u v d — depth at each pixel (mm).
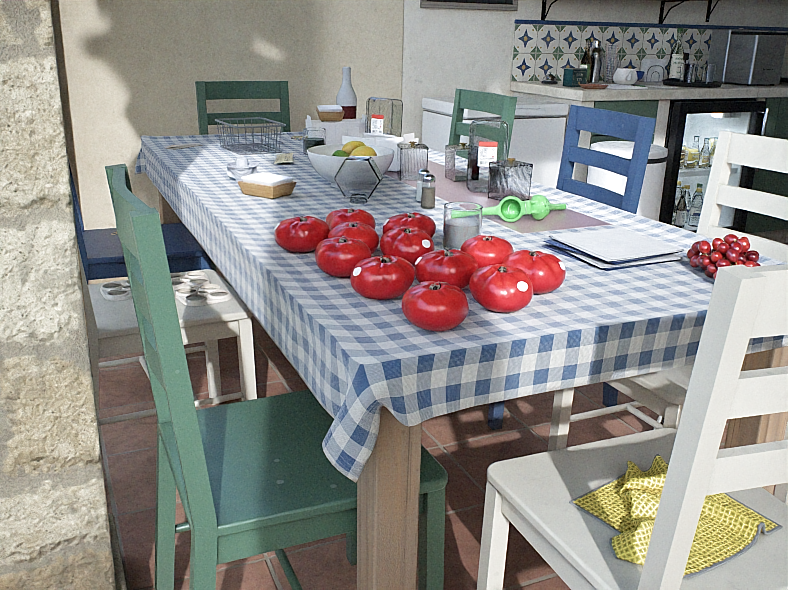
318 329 1173
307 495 1279
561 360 1175
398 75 4012
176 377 1093
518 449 2330
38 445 1352
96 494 1423
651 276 1471
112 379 2725
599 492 1300
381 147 2304
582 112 2610
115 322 1995
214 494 1276
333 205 1994
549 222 1864
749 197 1970
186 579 1756
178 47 3541
